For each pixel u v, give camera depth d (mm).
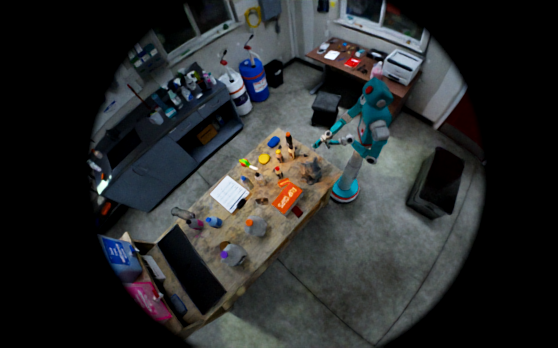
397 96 1931
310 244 2025
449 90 1958
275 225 1286
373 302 1678
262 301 1809
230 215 1358
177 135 2044
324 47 2472
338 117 2807
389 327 1533
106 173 1730
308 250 1999
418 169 2265
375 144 1031
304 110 2956
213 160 2714
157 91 2078
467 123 2042
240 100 2754
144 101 2024
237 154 2711
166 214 2397
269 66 3074
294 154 1456
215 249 1255
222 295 1090
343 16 2344
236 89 2567
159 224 2340
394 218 2034
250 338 1644
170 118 1960
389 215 2058
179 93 2162
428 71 2010
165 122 1942
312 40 2958
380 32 2119
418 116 2595
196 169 2677
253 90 2917
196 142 2779
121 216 2465
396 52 1969
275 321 1706
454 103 2010
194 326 930
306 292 1806
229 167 2622
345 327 1605
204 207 1412
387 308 1628
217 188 1471
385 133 966
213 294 1097
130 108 1946
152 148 1887
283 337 1625
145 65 1698
